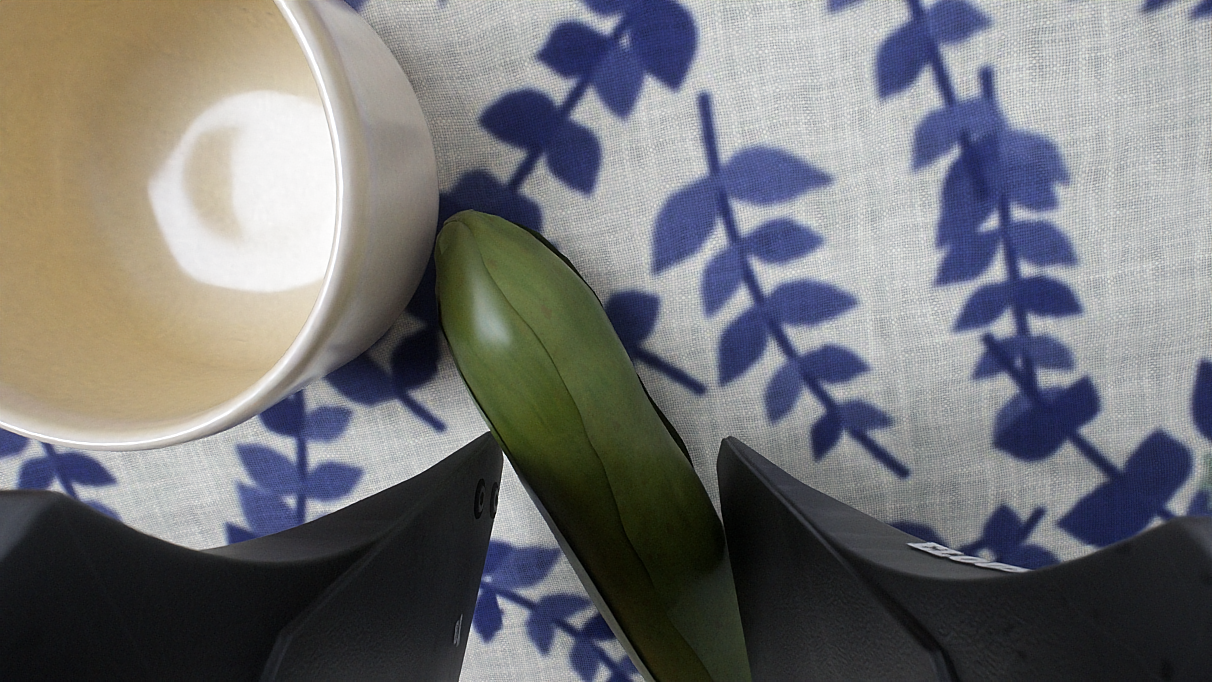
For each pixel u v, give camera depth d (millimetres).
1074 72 138
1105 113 139
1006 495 160
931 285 149
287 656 57
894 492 161
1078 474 158
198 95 140
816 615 84
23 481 172
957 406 155
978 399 155
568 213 150
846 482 161
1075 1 135
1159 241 145
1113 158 141
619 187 148
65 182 136
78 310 131
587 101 144
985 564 67
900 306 151
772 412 158
